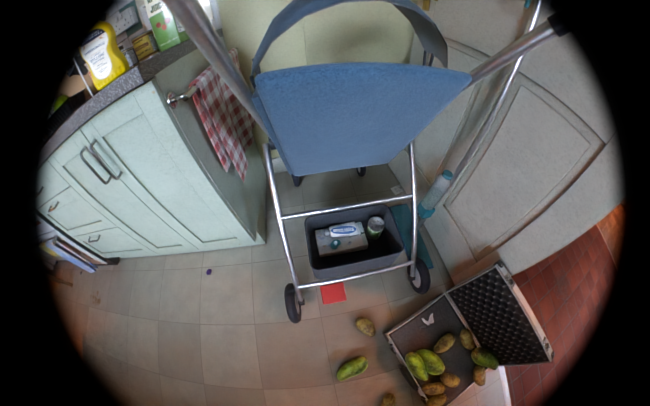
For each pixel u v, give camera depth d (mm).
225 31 548
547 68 209
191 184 473
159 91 263
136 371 474
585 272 640
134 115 267
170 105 299
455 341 593
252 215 833
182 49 313
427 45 316
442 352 551
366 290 826
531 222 385
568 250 782
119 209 469
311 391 564
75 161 260
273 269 893
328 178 1224
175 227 614
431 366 514
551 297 638
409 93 268
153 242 683
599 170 157
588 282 587
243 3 473
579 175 217
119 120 257
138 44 246
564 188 266
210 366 593
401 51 705
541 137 302
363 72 218
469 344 544
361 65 211
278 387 570
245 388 553
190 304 763
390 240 768
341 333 717
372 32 626
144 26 367
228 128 502
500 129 429
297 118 300
